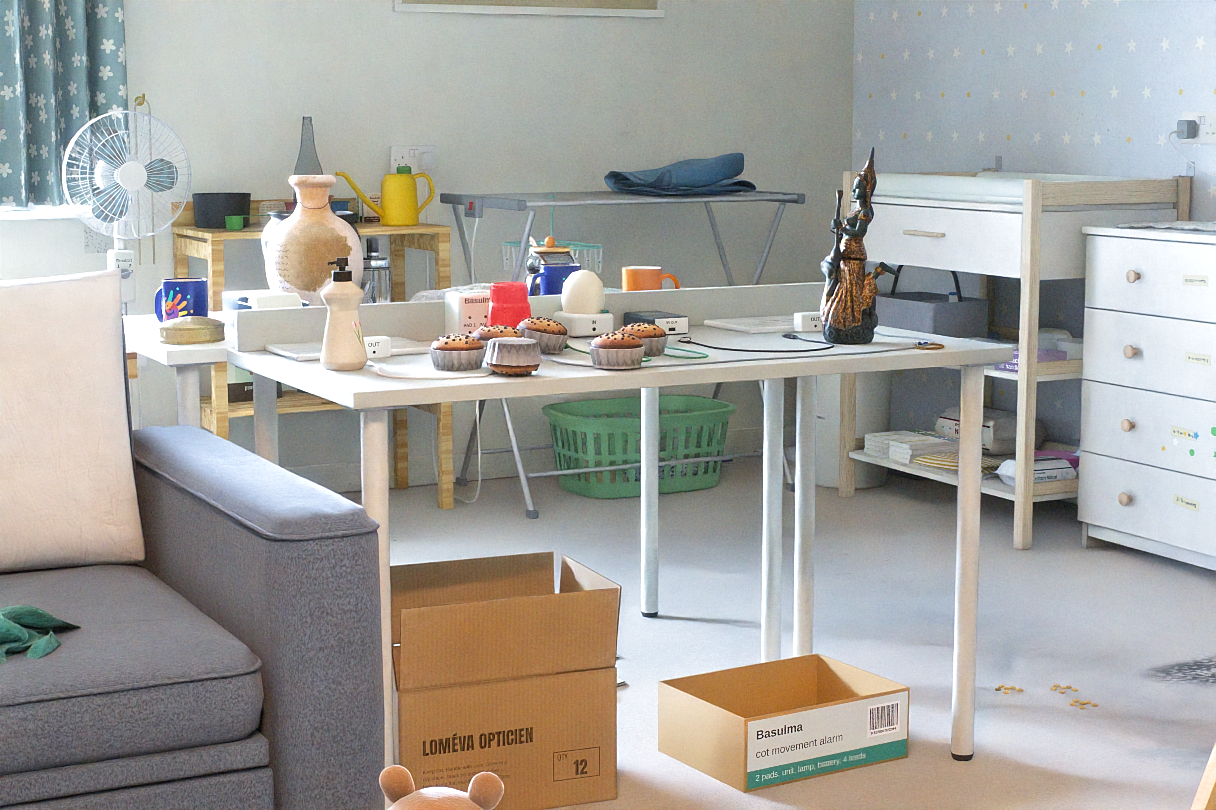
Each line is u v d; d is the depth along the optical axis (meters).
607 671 3.308
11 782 2.473
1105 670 4.116
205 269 5.799
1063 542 5.348
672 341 3.518
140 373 5.750
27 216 5.496
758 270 6.111
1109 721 3.770
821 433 6.127
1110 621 4.514
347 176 5.617
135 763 2.544
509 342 3.034
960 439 3.468
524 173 6.230
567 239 6.328
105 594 2.863
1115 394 5.098
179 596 2.912
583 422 5.885
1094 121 5.699
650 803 3.329
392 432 6.136
